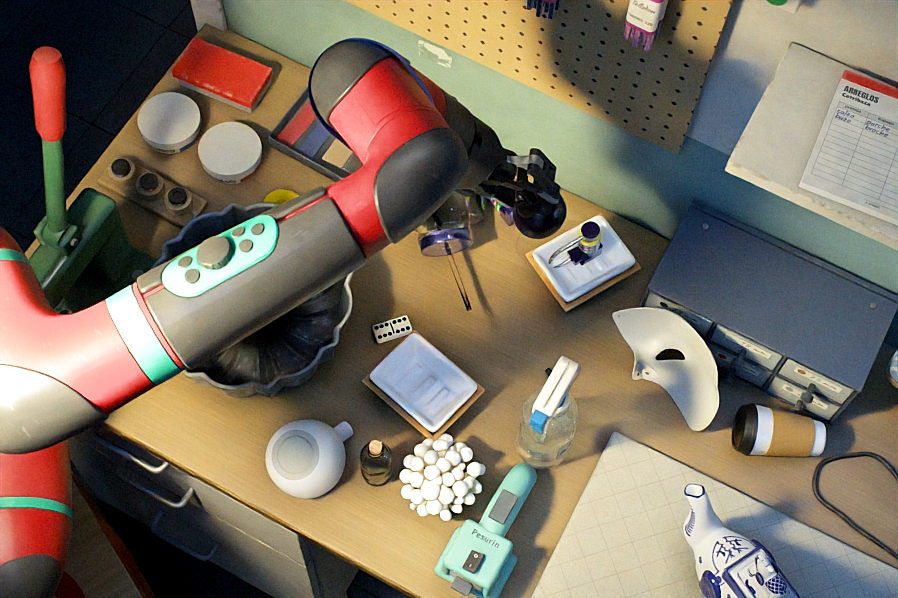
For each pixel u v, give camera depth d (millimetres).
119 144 1857
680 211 1753
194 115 1842
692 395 1690
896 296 1652
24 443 1117
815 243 1659
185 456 1661
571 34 1528
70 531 1489
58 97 1411
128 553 2347
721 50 1449
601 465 1660
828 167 1300
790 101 1345
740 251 1677
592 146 1730
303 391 1704
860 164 1303
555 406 1464
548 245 1754
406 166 1143
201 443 1669
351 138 1207
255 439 1673
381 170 1139
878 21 1299
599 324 1759
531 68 1623
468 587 1554
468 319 1756
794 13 1347
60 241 1563
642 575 1601
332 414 1691
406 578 1602
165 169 1842
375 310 1757
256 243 1124
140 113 1840
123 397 1132
